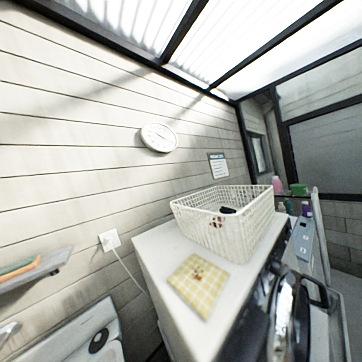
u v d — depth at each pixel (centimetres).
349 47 79.3
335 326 76.8
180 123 86.6
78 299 45.1
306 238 70.7
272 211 48.7
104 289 50.3
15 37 41.5
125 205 58.4
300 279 36.0
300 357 33.1
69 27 50.8
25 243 38.7
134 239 51.2
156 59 73.7
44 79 45.0
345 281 102.4
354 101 82.3
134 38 65.9
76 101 50.3
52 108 45.6
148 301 60.9
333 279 105.5
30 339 37.6
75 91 50.5
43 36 45.9
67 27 50.8
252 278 26.0
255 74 102.6
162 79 80.1
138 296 58.2
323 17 63.2
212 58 82.4
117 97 60.9
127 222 58.3
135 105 66.5
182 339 20.3
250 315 23.5
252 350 19.6
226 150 123.6
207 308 21.0
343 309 82.6
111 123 58.0
